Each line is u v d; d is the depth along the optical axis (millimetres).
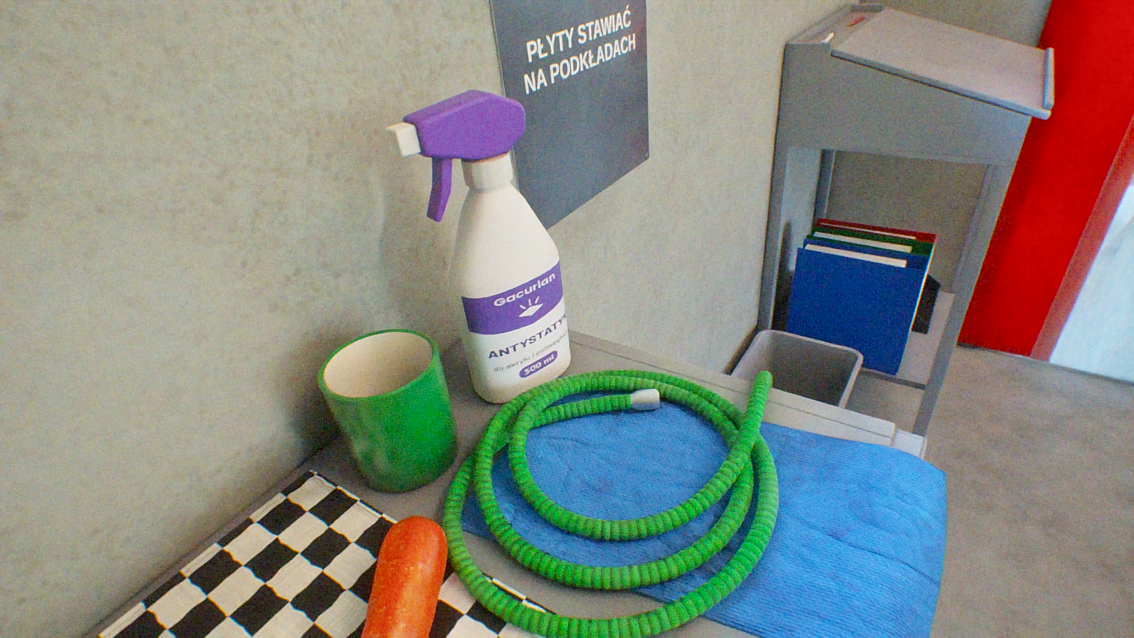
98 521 359
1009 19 1597
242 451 428
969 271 1291
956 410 1857
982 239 1246
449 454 447
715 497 393
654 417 478
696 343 1246
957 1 1635
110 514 363
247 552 404
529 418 458
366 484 448
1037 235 1807
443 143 389
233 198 379
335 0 404
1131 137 1578
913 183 1929
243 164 379
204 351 387
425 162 505
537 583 369
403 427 404
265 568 392
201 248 370
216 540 416
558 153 661
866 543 367
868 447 432
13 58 279
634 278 912
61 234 310
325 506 431
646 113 810
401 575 334
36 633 345
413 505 427
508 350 480
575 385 491
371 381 463
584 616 349
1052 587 1372
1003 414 1827
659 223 940
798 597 344
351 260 466
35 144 293
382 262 493
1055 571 1403
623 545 383
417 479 433
